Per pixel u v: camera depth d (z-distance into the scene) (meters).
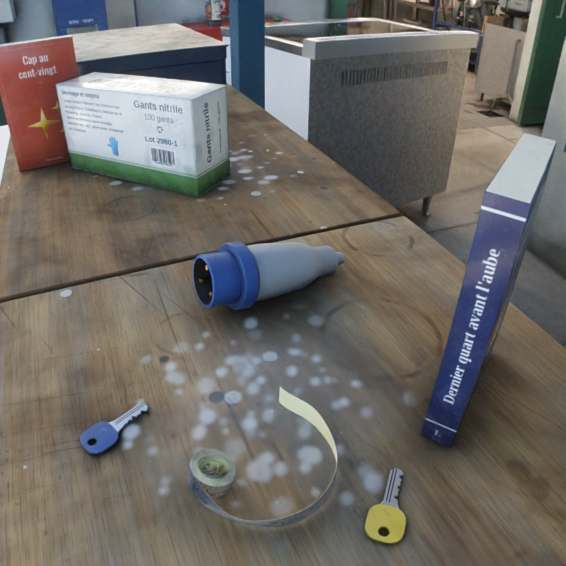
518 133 3.874
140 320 0.426
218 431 0.334
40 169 0.696
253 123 0.857
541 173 0.248
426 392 0.365
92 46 0.828
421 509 0.287
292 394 0.362
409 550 0.266
